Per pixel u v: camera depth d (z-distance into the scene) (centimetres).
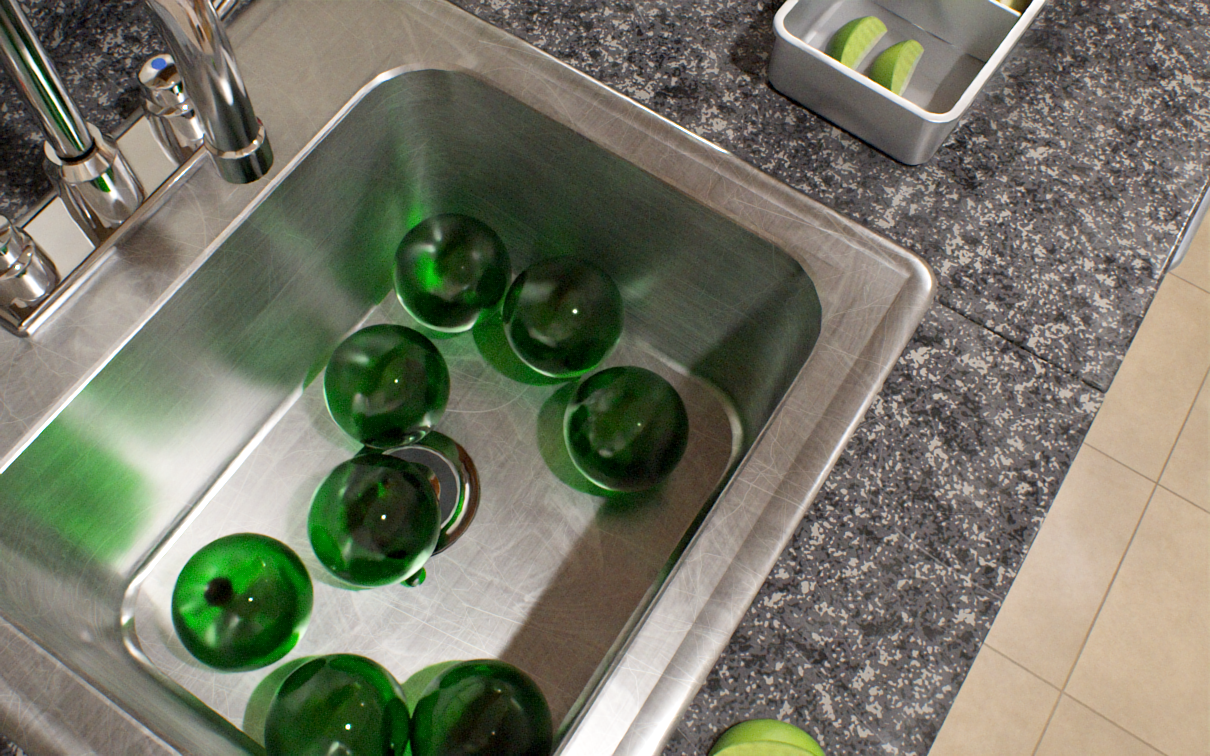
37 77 53.3
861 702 53.9
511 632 71.7
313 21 70.8
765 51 71.4
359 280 79.0
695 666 54.0
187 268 62.7
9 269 57.8
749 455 59.2
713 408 79.1
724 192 66.3
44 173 65.4
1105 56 72.3
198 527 74.0
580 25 71.8
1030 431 60.5
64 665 53.1
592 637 71.8
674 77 70.2
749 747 51.4
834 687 54.2
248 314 69.4
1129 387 164.8
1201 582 152.2
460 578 73.1
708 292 72.3
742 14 72.7
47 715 52.1
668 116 68.9
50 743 51.4
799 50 65.3
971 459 59.7
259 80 68.6
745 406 77.7
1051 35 72.9
